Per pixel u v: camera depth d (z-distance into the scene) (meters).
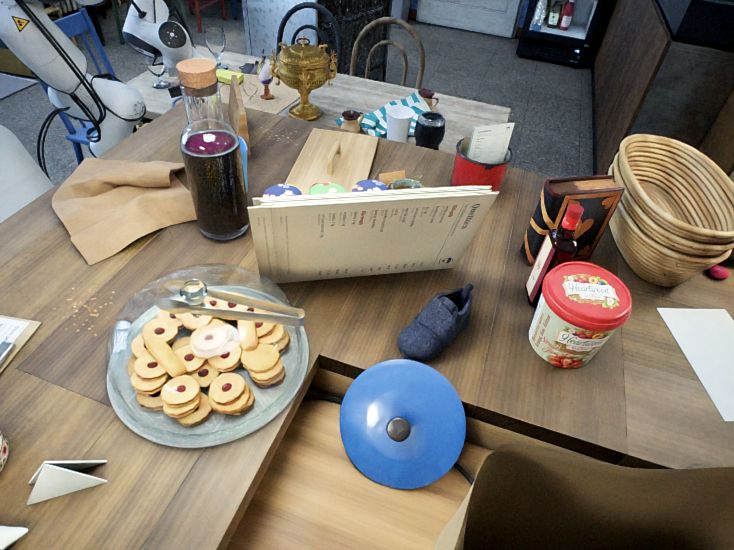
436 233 0.675
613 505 0.256
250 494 0.535
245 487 0.522
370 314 0.714
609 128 2.820
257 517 0.579
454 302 0.703
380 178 0.875
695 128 2.297
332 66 1.578
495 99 3.682
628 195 0.778
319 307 0.718
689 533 0.290
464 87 3.809
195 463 0.537
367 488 0.613
